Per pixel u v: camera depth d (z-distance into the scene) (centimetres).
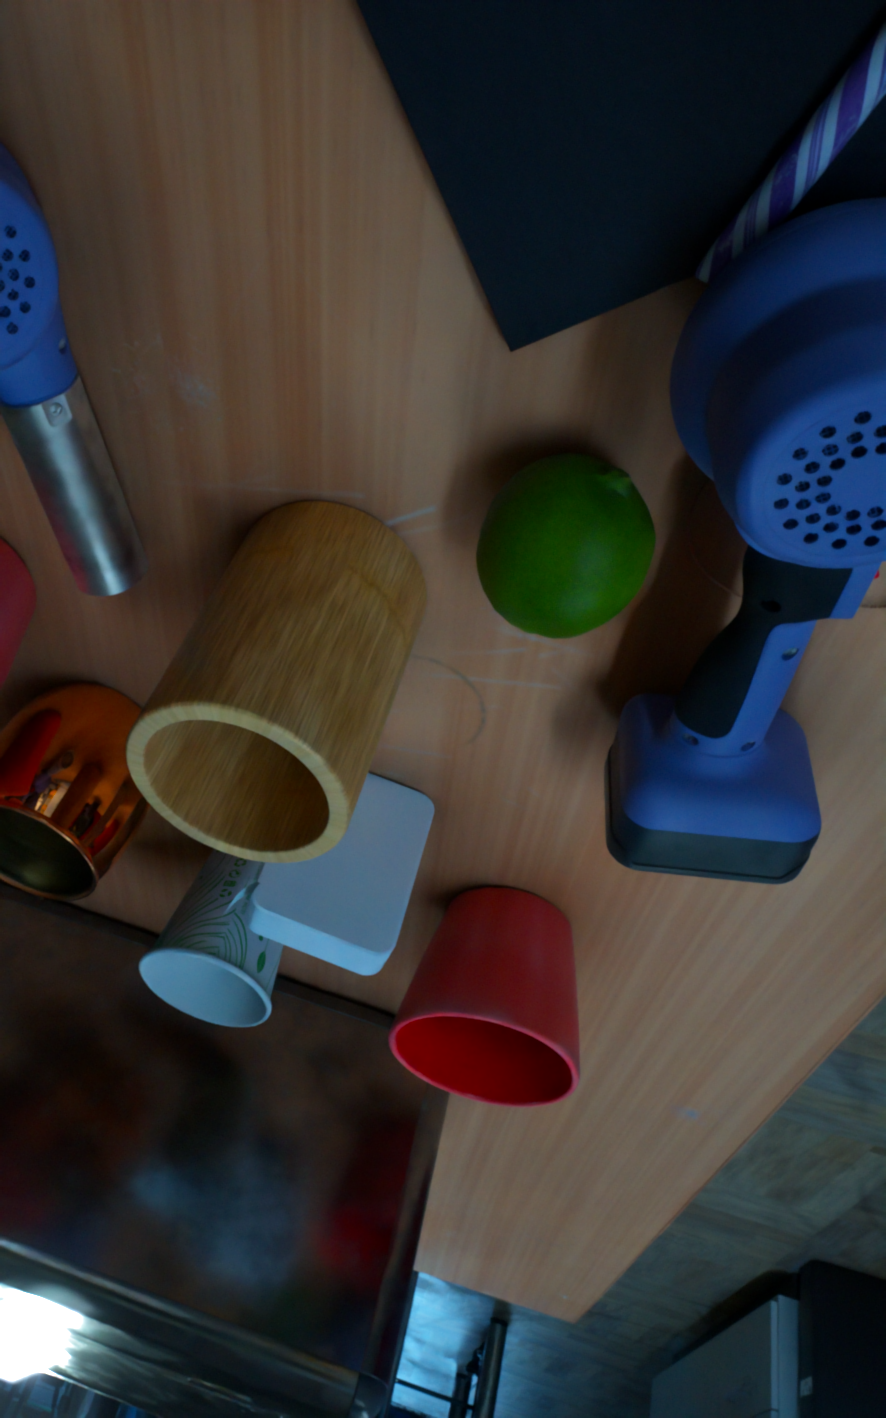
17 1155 61.9
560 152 28.9
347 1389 55.3
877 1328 261.1
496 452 37.7
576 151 28.8
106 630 52.0
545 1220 96.0
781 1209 256.9
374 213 32.7
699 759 38.3
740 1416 280.7
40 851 57.1
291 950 71.6
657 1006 62.4
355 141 31.3
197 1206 61.2
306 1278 59.1
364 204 32.6
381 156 31.3
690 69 26.6
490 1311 411.7
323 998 73.3
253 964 53.4
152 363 39.4
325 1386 55.3
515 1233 101.3
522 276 31.8
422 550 42.1
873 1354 257.0
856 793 44.6
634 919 56.5
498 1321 414.7
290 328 36.5
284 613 36.6
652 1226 88.9
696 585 39.3
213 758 41.3
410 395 37.0
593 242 30.4
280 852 38.7
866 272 24.5
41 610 52.4
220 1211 61.2
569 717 46.6
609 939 58.7
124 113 32.8
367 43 29.2
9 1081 65.3
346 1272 59.6
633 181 28.9
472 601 43.3
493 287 32.3
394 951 67.2
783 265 25.4
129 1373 63.6
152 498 44.5
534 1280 110.8
